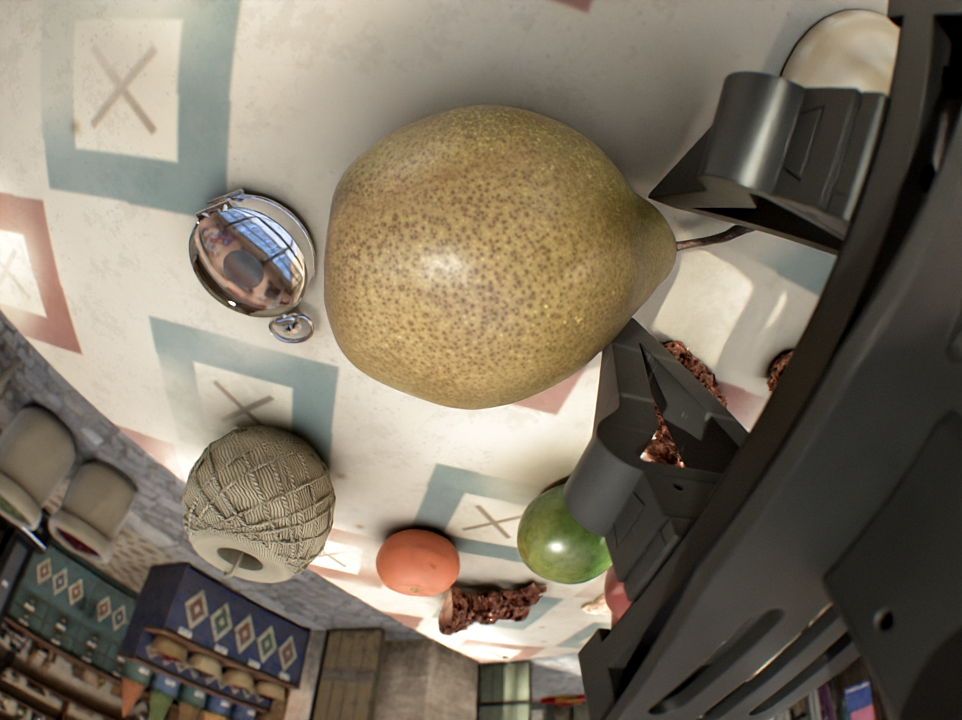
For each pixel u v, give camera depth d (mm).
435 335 90
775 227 93
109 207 148
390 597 381
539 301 86
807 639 57
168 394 220
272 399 216
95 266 167
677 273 159
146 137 130
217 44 111
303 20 108
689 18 101
